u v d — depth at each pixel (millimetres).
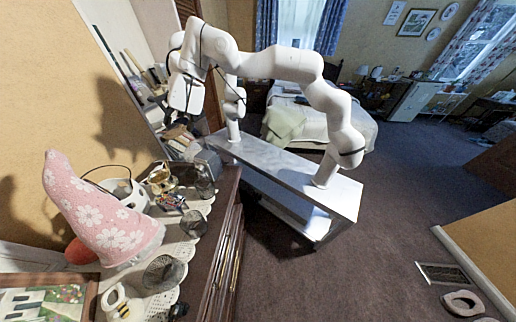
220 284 467
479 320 784
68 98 388
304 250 1067
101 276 345
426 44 2414
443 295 897
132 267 360
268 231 1166
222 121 2463
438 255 1072
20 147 318
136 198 408
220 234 432
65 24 373
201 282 344
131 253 305
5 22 290
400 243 1129
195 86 397
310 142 1716
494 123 2616
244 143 1117
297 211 1053
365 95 2874
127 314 270
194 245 405
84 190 259
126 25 748
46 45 344
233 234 652
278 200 1121
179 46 472
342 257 1040
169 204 421
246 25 2406
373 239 1145
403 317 818
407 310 840
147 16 792
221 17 2080
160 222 414
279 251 1056
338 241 1125
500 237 874
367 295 885
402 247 1107
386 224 1247
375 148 2186
